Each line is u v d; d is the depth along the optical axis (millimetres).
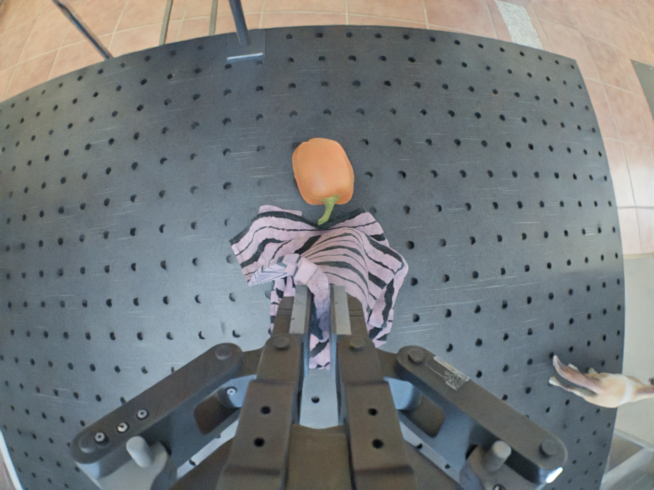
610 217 445
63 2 359
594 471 411
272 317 402
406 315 415
